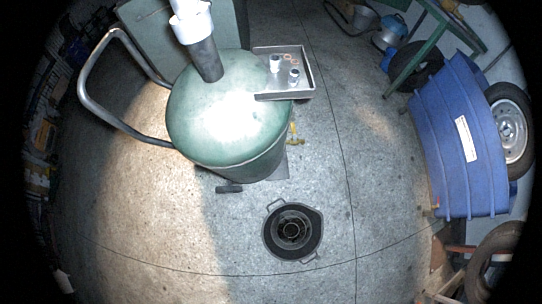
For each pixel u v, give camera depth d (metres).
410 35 1.104
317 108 1.084
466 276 0.276
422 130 0.867
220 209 0.879
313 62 1.221
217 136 0.320
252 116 0.329
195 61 0.252
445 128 0.653
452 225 0.807
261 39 1.307
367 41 1.383
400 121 1.082
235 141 0.333
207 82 0.313
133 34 0.368
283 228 0.853
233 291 0.724
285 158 0.874
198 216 0.860
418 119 0.893
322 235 0.774
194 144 0.330
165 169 0.937
